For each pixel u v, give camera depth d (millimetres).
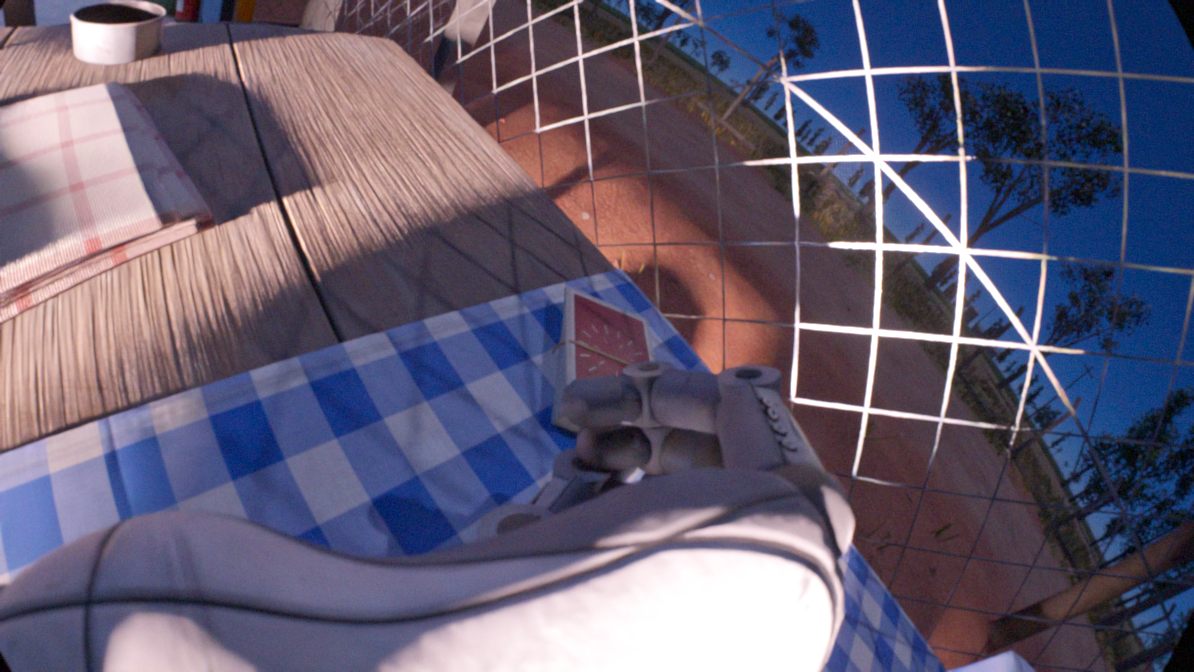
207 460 111
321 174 236
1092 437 205
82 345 98
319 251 200
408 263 230
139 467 94
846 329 342
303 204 213
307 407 148
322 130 265
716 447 113
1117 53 132
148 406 106
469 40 1339
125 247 126
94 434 87
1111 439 192
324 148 254
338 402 157
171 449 105
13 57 115
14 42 119
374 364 178
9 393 69
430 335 205
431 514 149
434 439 171
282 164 222
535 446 196
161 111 185
